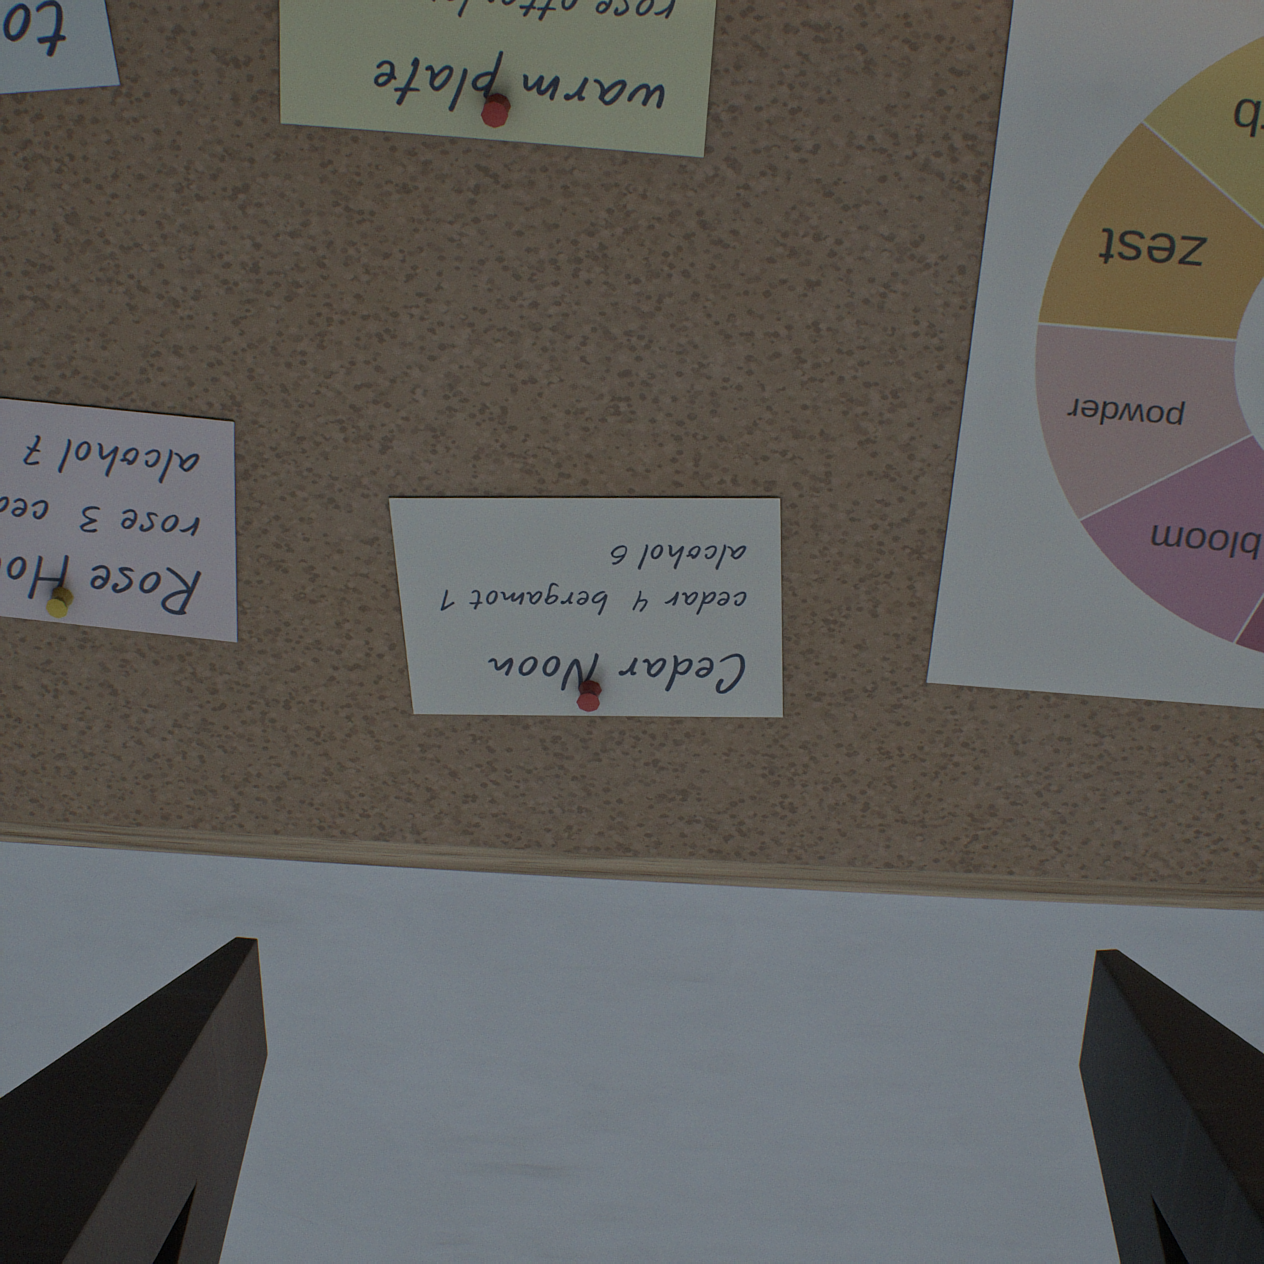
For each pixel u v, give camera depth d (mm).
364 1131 1072
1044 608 876
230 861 990
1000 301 809
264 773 947
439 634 902
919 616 883
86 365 850
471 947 1006
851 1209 1077
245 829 963
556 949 1003
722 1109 1048
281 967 1020
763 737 919
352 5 768
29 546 894
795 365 830
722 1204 1081
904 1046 1019
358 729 931
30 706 937
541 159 794
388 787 946
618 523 870
